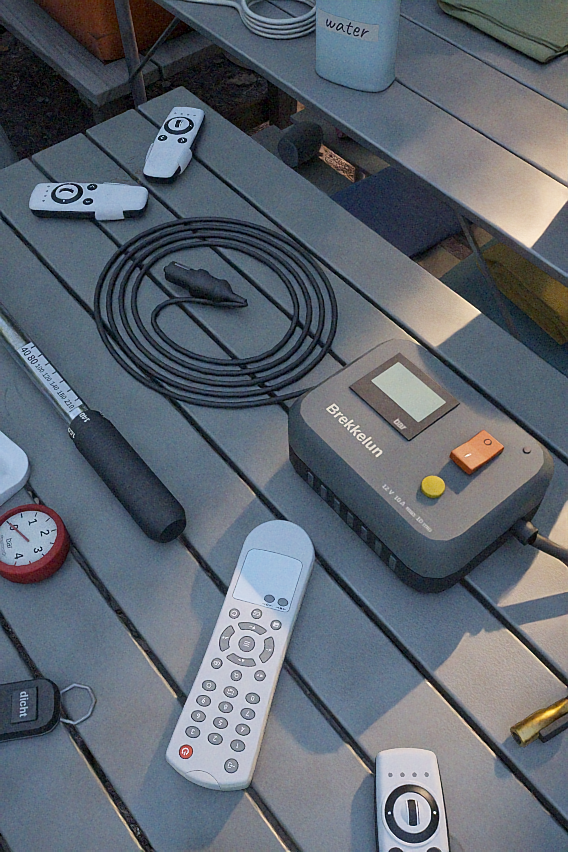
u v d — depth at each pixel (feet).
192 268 2.601
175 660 1.870
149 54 3.996
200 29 3.332
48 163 2.930
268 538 1.964
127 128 3.036
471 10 3.222
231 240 2.670
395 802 1.623
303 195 2.788
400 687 1.819
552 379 2.302
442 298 2.494
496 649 1.862
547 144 2.803
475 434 1.917
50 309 2.516
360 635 1.891
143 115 3.108
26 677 1.857
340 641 1.884
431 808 1.615
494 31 3.162
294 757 1.741
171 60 4.946
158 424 2.253
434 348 2.384
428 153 2.794
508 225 2.576
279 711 1.797
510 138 2.828
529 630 1.886
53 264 2.631
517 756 1.729
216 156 2.925
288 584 1.894
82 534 2.064
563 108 2.919
